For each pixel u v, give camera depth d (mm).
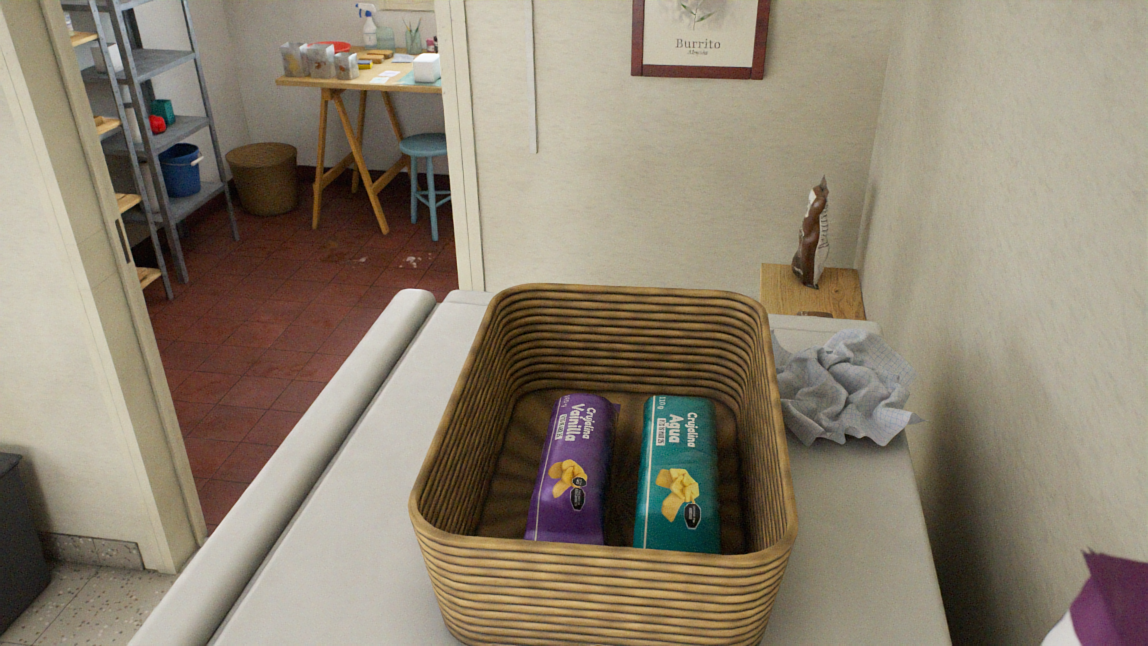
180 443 2622
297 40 4970
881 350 892
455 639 622
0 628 2475
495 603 575
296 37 4963
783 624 631
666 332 837
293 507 758
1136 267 562
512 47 1751
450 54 1769
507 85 1789
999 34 917
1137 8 597
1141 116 574
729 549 684
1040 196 749
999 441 801
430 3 4732
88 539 2650
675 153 1794
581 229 1910
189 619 644
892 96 1552
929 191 1181
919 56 1339
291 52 4309
